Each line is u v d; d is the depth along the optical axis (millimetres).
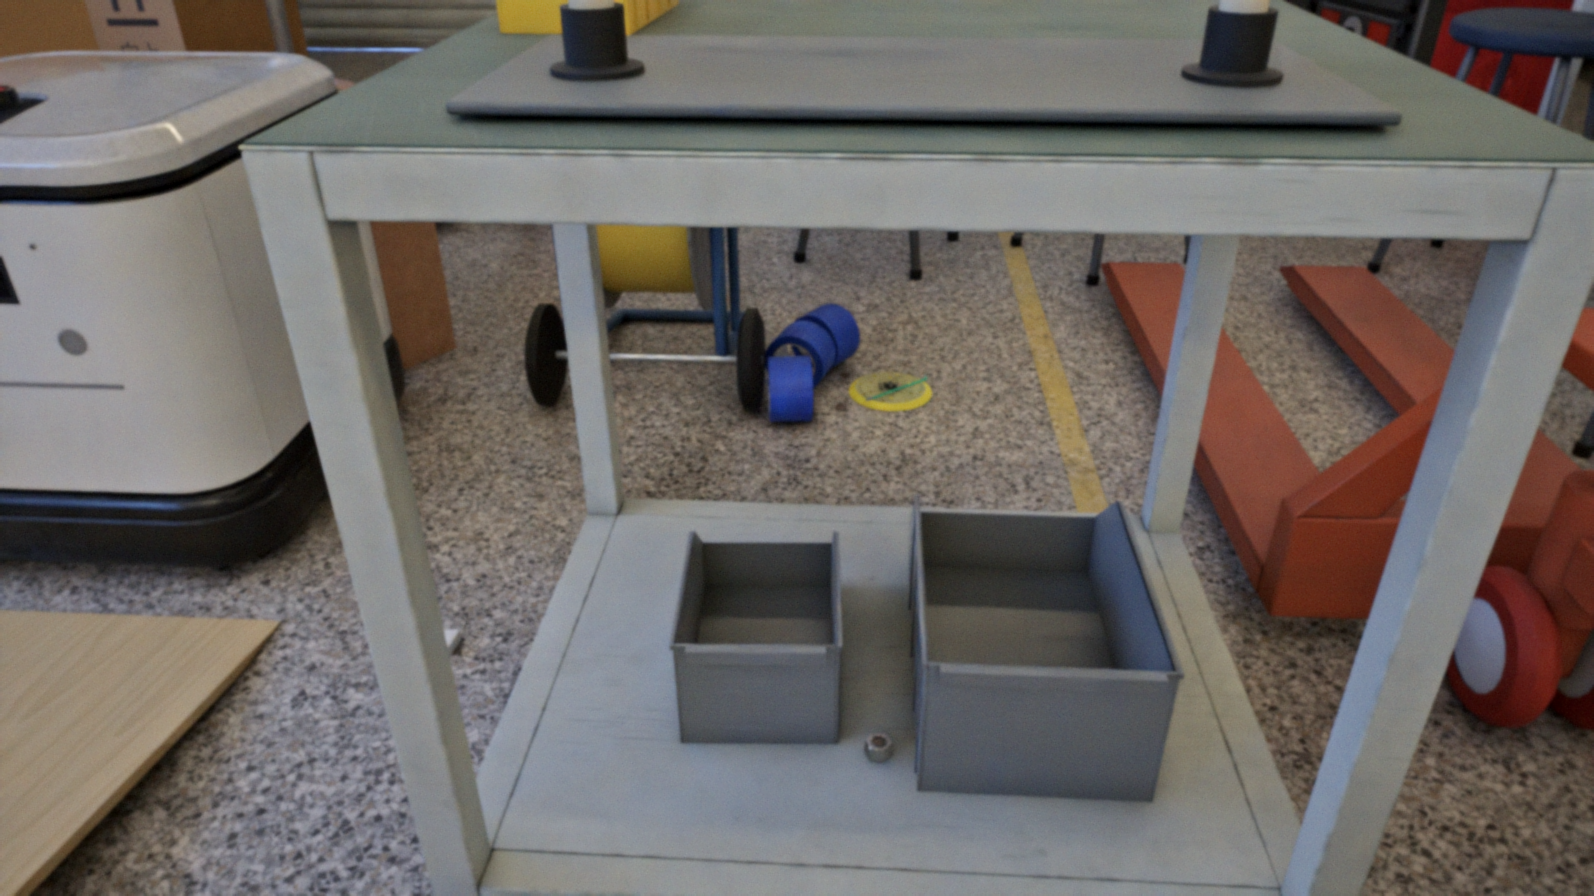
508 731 1058
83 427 1378
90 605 1456
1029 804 978
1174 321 2048
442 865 892
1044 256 2599
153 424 1371
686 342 2180
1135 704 924
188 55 1662
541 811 973
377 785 1183
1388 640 729
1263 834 948
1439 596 700
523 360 2110
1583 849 1104
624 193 601
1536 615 1161
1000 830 953
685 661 981
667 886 904
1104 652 1149
